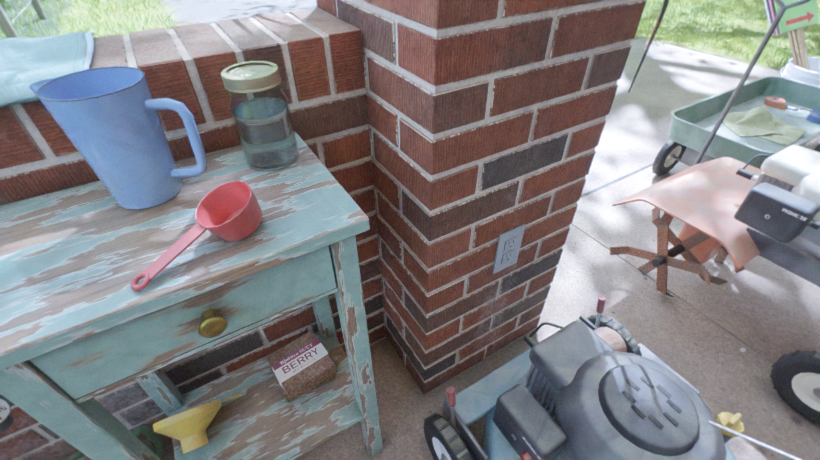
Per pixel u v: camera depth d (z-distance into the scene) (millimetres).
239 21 707
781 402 1060
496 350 1169
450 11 479
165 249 455
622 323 1258
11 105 487
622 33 666
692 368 1138
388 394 1089
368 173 830
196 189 547
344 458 968
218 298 465
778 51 3617
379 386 1107
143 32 655
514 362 984
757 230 1064
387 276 993
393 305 1039
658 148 2108
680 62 3164
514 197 772
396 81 612
